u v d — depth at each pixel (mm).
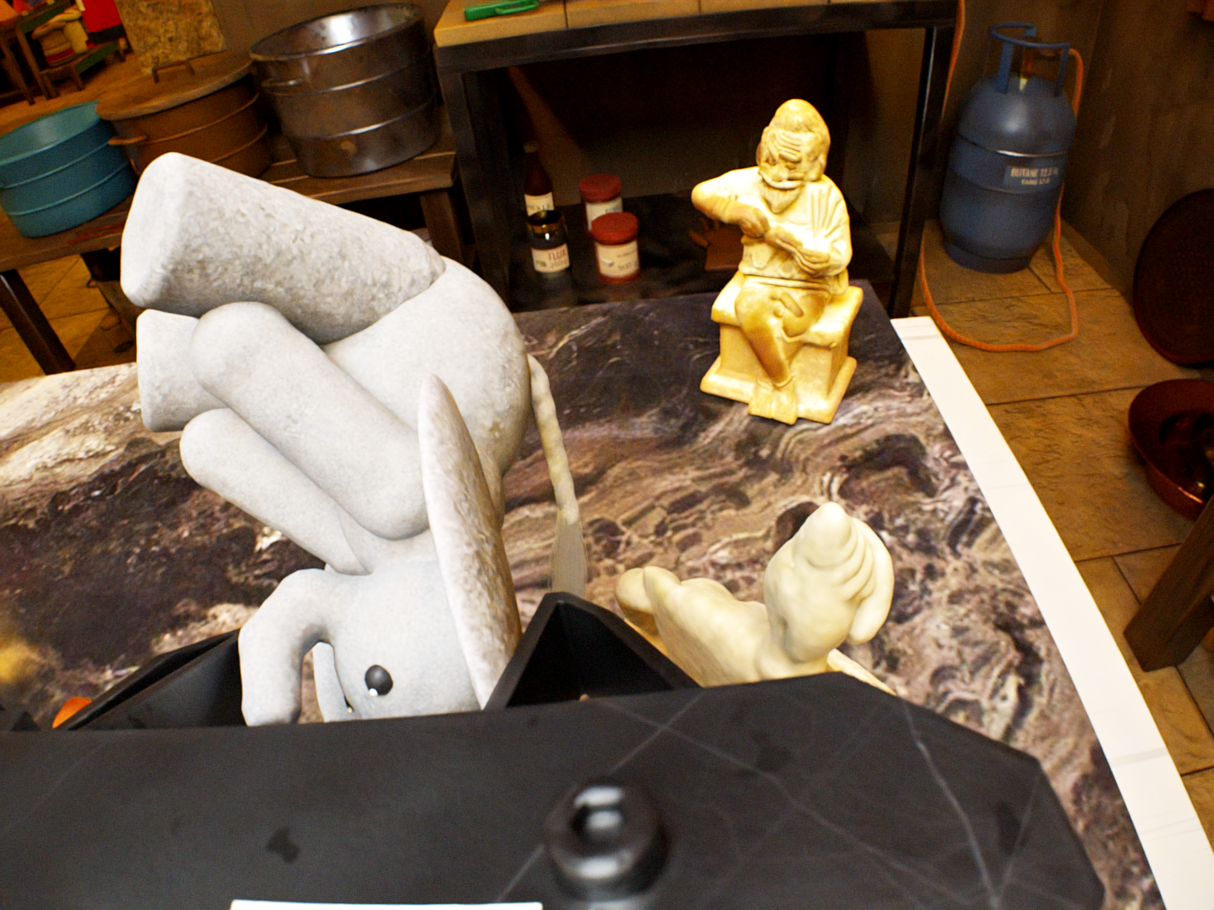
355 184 1498
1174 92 1499
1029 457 1420
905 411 436
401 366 113
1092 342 1655
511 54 1224
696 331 516
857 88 1851
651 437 443
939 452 409
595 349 513
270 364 99
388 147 1508
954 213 1852
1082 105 1865
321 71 1360
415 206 2025
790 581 134
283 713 93
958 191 1810
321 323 110
